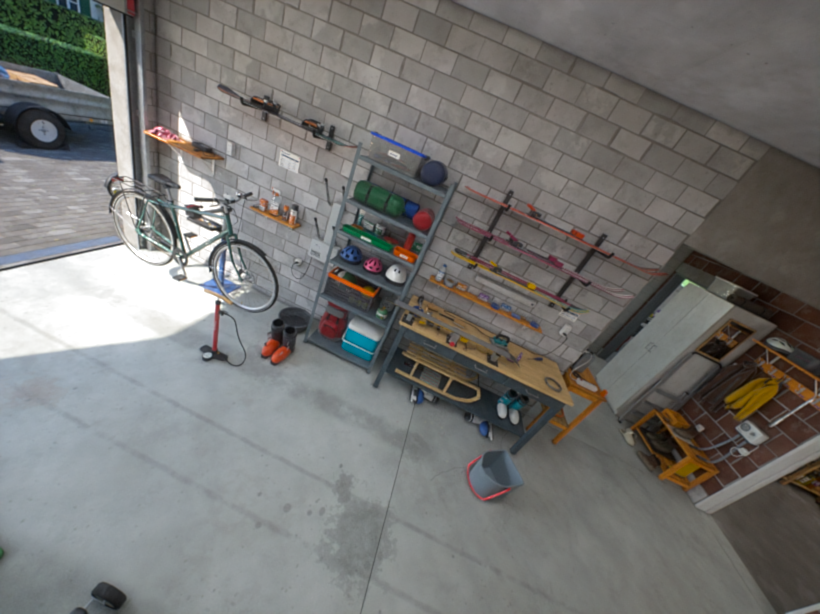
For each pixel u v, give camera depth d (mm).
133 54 2416
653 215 2236
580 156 2186
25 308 2179
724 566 2671
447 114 2268
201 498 1660
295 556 1608
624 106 2005
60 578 1241
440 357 2958
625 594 2117
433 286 2914
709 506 3162
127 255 3092
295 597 1475
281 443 2091
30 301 2240
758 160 1960
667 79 1740
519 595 1860
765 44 1187
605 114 2048
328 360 2950
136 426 1830
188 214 2441
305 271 3187
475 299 2757
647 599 2146
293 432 2193
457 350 2446
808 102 1385
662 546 2599
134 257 3108
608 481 3032
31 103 4017
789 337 3101
